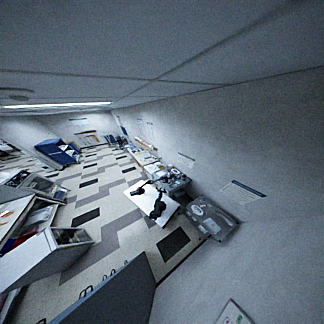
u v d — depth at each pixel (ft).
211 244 4.046
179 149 5.069
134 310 2.113
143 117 6.788
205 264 2.995
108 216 6.608
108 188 9.036
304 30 0.556
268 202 2.681
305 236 1.755
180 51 0.675
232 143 2.652
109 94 2.107
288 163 1.944
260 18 0.454
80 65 0.767
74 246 4.190
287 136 1.769
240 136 2.401
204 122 3.026
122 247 5.054
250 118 2.065
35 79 0.978
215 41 0.596
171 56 0.733
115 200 7.761
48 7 0.343
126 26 0.444
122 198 7.893
